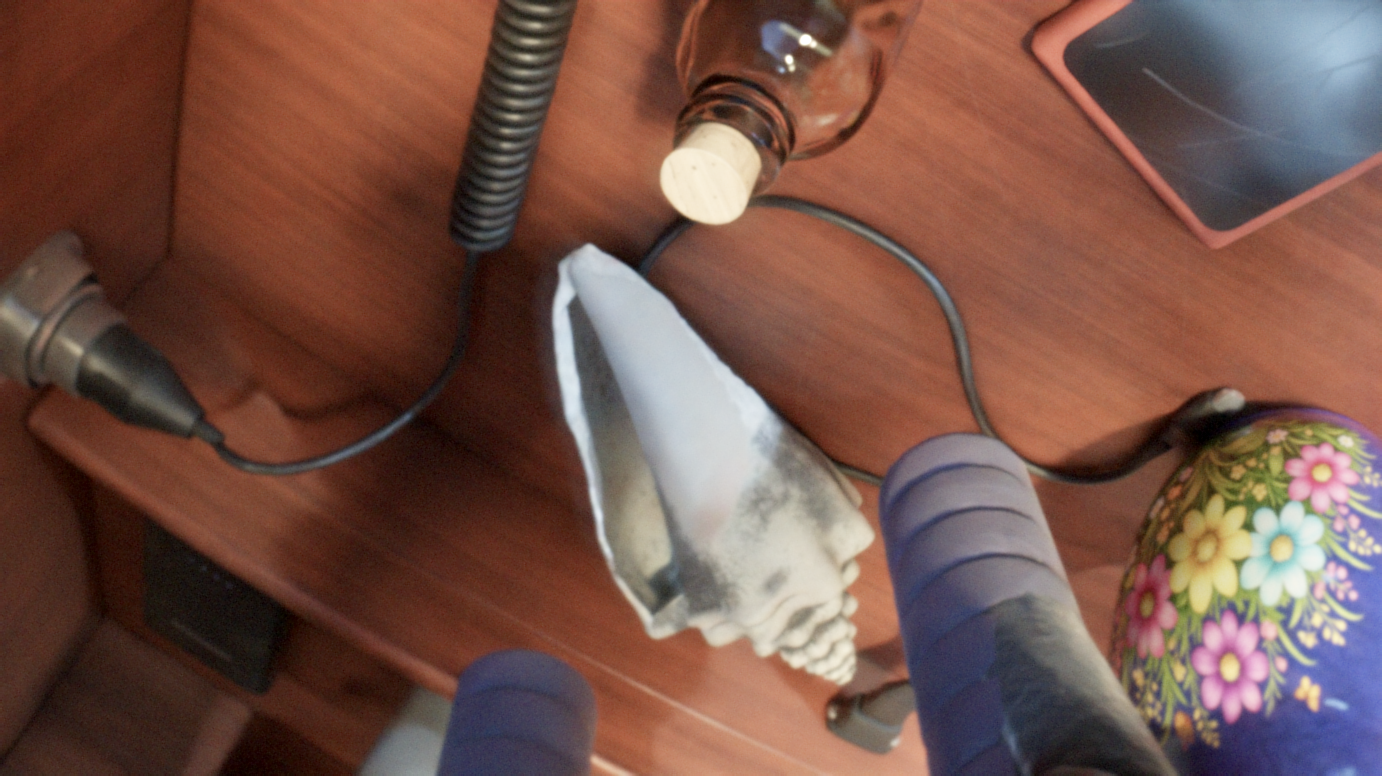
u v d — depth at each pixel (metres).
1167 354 0.341
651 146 0.339
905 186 0.328
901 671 0.452
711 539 0.338
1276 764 0.235
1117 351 0.344
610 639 0.412
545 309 0.383
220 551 0.361
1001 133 0.314
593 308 0.345
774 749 0.411
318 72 0.352
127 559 0.467
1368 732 0.239
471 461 0.435
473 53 0.335
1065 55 0.287
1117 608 0.306
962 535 0.094
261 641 0.433
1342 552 0.274
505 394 0.411
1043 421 0.364
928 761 0.079
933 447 0.106
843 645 0.364
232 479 0.379
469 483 0.428
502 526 0.422
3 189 0.289
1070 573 0.400
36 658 0.441
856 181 0.331
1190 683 0.264
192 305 0.415
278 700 0.505
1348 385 0.335
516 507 0.431
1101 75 0.288
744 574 0.335
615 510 0.361
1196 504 0.304
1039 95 0.306
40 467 0.381
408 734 0.483
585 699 0.107
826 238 0.343
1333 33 0.272
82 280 0.348
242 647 0.443
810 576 0.339
